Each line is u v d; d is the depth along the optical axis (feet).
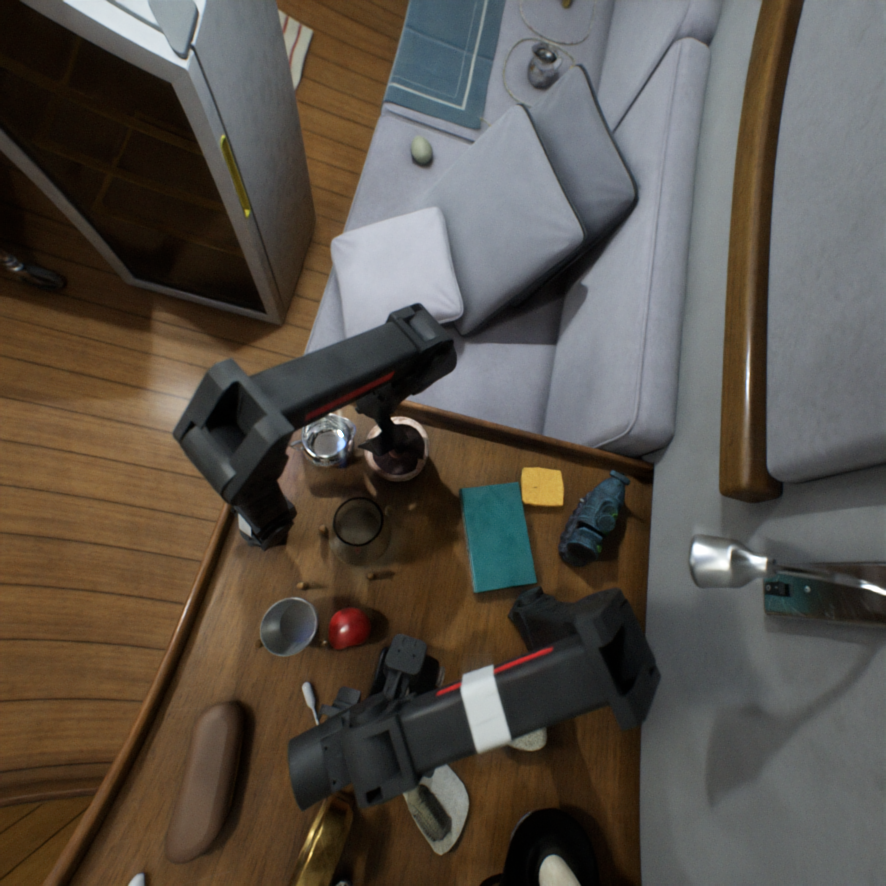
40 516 4.710
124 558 4.718
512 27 5.503
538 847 2.406
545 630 2.078
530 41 5.504
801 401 1.892
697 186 3.526
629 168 3.683
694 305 3.128
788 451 1.891
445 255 3.988
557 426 3.892
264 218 4.455
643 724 2.627
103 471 4.896
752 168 2.588
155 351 5.315
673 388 3.029
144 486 4.920
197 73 3.123
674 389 3.033
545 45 5.202
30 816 3.885
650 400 2.948
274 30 4.062
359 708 1.625
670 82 3.797
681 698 2.382
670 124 3.648
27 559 4.606
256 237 4.363
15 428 4.885
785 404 1.964
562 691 1.403
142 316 5.397
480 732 1.424
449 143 4.923
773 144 2.611
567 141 3.851
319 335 4.088
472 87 5.173
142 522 4.828
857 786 1.628
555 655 1.429
